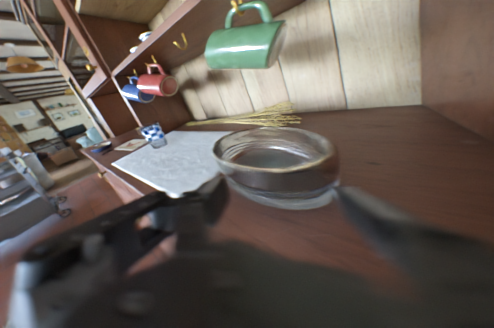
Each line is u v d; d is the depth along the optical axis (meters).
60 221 1.308
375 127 0.256
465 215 0.113
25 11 0.981
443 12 0.198
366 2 0.271
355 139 0.239
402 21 0.258
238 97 0.530
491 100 0.159
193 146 0.402
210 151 0.343
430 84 0.250
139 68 0.493
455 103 0.207
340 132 0.271
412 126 0.231
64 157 3.186
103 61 0.496
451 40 0.194
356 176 0.172
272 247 0.127
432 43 0.228
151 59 0.428
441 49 0.213
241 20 0.324
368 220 0.054
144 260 0.783
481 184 0.130
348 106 0.356
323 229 0.130
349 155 0.208
